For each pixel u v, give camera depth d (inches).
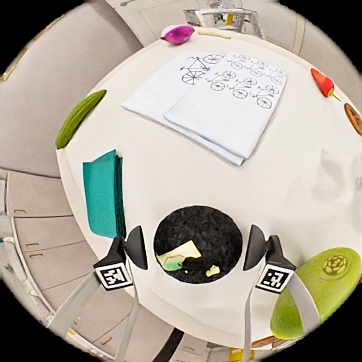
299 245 3.53
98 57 22.15
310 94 3.90
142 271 5.32
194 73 5.84
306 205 3.75
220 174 5.02
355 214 2.18
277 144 4.47
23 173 25.73
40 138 27.06
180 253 3.14
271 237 2.86
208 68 5.62
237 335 2.69
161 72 6.22
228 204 4.77
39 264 13.21
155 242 4.04
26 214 19.53
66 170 8.37
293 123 4.28
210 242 3.15
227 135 4.44
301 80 4.08
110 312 17.44
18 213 16.21
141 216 5.70
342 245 2.25
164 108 5.69
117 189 5.96
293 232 3.76
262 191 4.46
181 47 7.07
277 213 4.15
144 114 6.08
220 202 4.87
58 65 13.82
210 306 4.05
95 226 5.74
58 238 26.63
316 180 3.70
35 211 24.08
